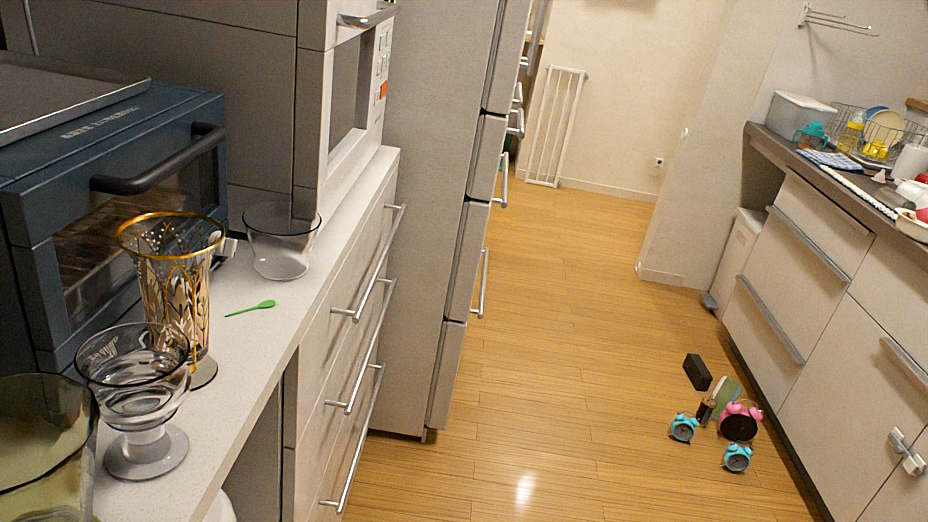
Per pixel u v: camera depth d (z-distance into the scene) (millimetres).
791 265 2047
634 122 3731
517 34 1175
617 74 3599
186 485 458
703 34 3460
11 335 426
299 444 775
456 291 1468
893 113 2288
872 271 1637
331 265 788
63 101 524
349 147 926
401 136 1289
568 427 1908
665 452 1882
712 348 2483
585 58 3566
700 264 2885
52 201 402
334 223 897
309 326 713
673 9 3406
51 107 506
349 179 970
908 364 1426
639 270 2954
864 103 2474
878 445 1498
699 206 2742
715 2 3375
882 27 2331
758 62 2427
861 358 1619
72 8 671
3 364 440
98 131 482
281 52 682
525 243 3070
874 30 2338
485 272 1846
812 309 1882
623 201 3902
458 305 1488
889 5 2291
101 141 470
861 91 2452
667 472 1806
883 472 1465
